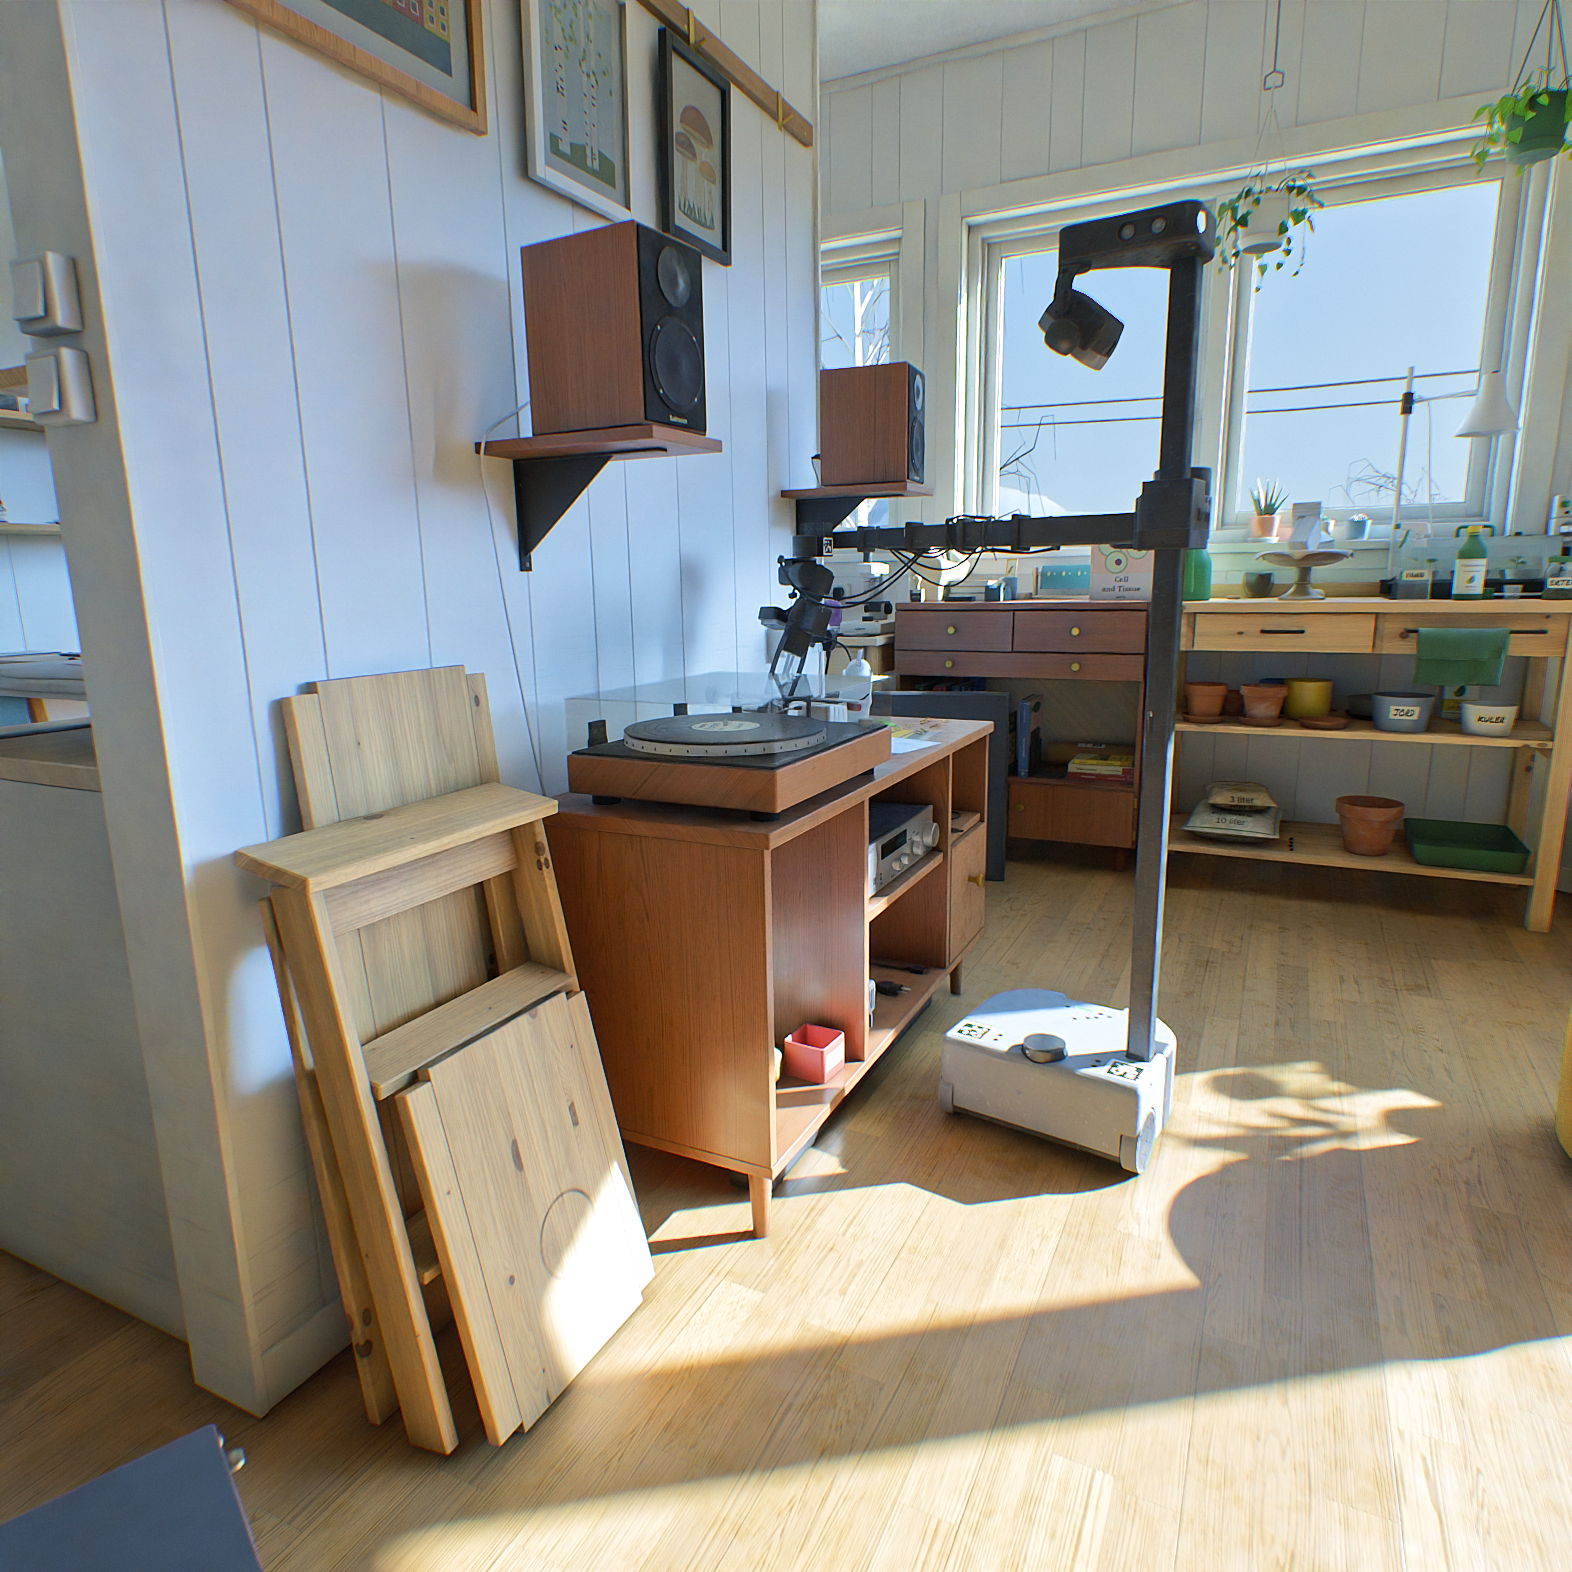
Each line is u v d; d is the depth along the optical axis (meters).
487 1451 1.097
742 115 1.886
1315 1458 1.072
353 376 1.162
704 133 1.737
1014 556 3.472
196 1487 0.521
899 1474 1.061
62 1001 1.239
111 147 0.913
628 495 1.655
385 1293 1.074
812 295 2.204
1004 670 3.176
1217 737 3.318
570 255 1.237
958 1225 1.466
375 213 1.173
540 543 1.471
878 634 3.360
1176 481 1.416
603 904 1.399
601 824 1.369
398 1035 1.138
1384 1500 1.022
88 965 1.197
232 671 1.056
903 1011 1.839
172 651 0.998
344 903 1.092
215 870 1.056
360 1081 1.036
